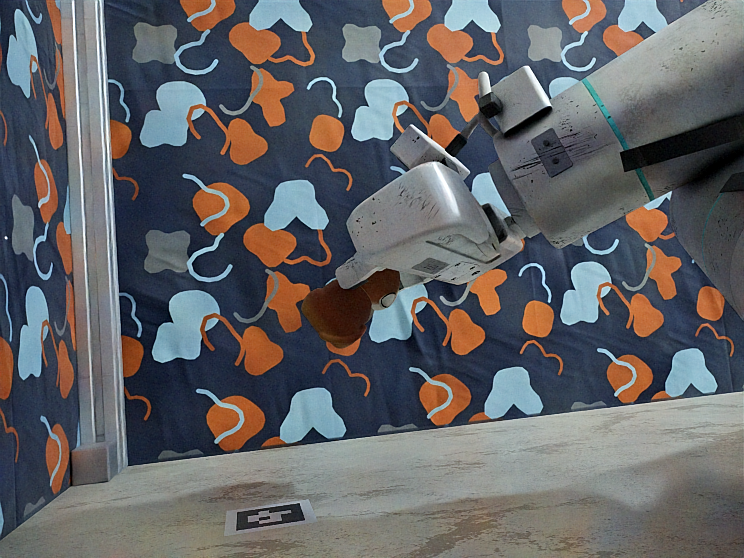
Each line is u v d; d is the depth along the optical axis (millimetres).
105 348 675
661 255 855
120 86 746
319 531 407
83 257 681
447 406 778
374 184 791
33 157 581
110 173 721
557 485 466
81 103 706
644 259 849
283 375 745
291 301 756
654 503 403
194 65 765
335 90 794
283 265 759
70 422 634
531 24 855
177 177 747
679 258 859
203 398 726
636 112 379
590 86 403
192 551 390
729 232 321
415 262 448
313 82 790
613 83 391
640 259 848
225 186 756
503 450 609
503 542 357
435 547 359
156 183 742
